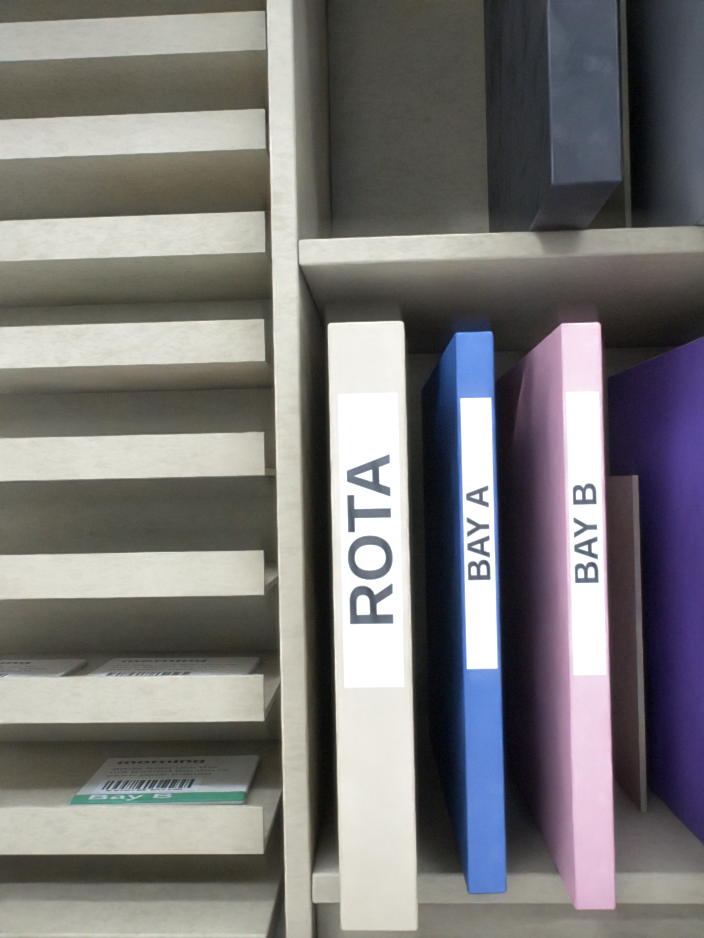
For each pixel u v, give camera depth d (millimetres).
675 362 489
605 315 604
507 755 613
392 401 386
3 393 685
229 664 610
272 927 481
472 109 768
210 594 510
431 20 770
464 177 767
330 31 774
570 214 415
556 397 414
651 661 542
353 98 773
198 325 537
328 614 618
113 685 500
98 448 527
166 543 690
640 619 514
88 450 527
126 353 539
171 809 486
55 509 694
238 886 519
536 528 476
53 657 674
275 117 447
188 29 576
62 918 485
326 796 552
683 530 482
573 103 372
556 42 373
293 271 446
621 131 522
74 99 641
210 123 563
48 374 577
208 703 498
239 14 575
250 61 590
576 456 400
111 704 500
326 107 735
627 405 579
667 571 509
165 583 512
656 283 506
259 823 483
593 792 398
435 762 612
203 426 690
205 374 595
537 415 466
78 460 527
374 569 385
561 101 373
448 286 502
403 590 385
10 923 480
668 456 504
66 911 493
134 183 620
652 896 434
